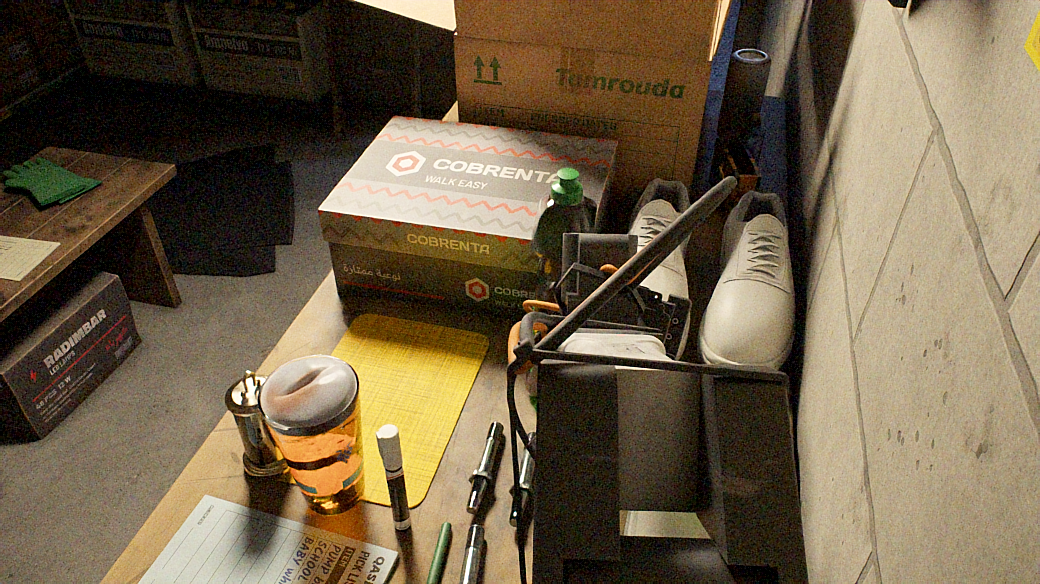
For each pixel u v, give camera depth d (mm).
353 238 951
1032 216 361
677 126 1073
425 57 3203
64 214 1958
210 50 3142
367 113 3337
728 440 268
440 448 815
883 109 694
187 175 2910
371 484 778
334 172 2946
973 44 483
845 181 810
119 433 1939
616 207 1179
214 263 2470
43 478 1831
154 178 2097
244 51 3103
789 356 928
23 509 1763
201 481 783
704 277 1048
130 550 722
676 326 670
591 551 253
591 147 1059
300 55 3048
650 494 302
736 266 920
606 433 269
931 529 420
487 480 766
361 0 1086
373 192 967
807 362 852
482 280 948
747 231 948
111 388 2060
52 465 1861
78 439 1924
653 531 713
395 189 972
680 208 1023
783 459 264
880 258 619
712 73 3677
